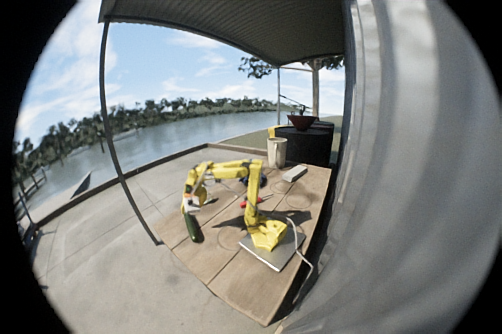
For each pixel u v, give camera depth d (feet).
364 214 0.412
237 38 4.681
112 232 3.769
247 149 13.245
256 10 2.909
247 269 1.067
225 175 1.025
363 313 0.213
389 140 0.295
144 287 2.317
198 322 1.885
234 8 2.642
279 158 2.942
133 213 5.172
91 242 2.836
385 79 0.473
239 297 0.820
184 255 1.139
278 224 1.232
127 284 2.163
